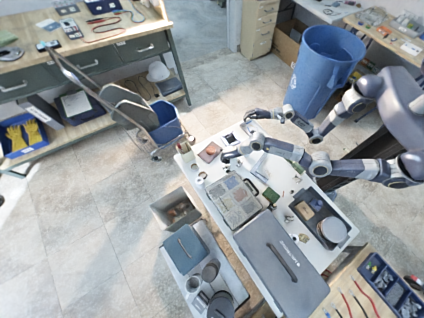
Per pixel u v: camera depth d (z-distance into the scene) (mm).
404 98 620
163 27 1280
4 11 1188
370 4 1903
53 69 1121
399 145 753
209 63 2451
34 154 1446
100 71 1281
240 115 2071
